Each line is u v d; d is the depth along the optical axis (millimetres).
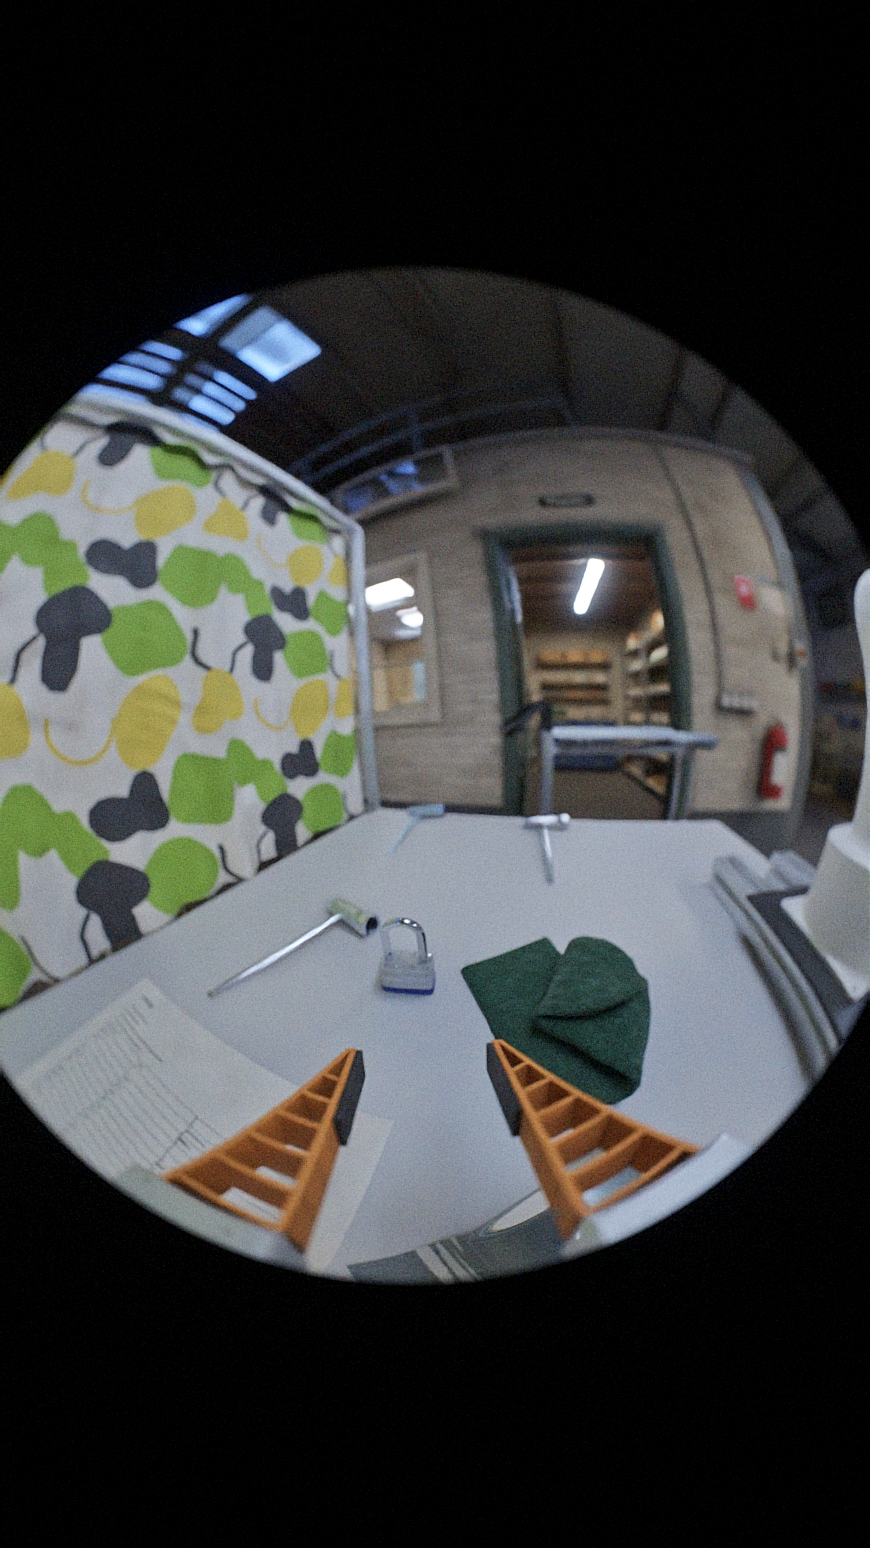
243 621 350
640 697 3529
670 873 263
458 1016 157
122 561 157
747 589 691
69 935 122
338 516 449
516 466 1102
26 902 85
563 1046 109
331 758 551
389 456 2657
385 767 1980
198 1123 51
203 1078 84
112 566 147
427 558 1514
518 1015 143
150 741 244
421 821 567
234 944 226
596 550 1912
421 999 176
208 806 326
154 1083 63
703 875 234
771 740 774
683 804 1189
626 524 954
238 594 332
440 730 1762
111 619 168
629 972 128
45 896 108
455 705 1692
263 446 1872
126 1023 96
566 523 1113
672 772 1251
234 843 346
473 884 334
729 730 986
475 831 495
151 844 243
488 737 1649
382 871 383
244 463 232
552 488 1074
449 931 254
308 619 475
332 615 534
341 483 3131
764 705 822
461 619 1551
